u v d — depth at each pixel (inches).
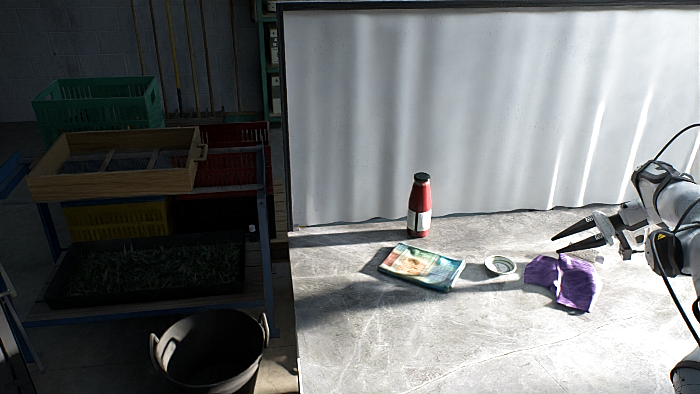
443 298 61.24
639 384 50.59
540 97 71.19
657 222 56.11
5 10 175.97
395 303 60.38
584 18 66.28
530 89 70.25
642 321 58.26
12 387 66.13
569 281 63.42
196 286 94.10
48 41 182.49
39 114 97.42
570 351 54.22
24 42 181.49
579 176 77.47
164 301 94.86
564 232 64.06
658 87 72.94
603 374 51.62
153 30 180.02
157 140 97.82
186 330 89.11
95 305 93.14
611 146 76.47
